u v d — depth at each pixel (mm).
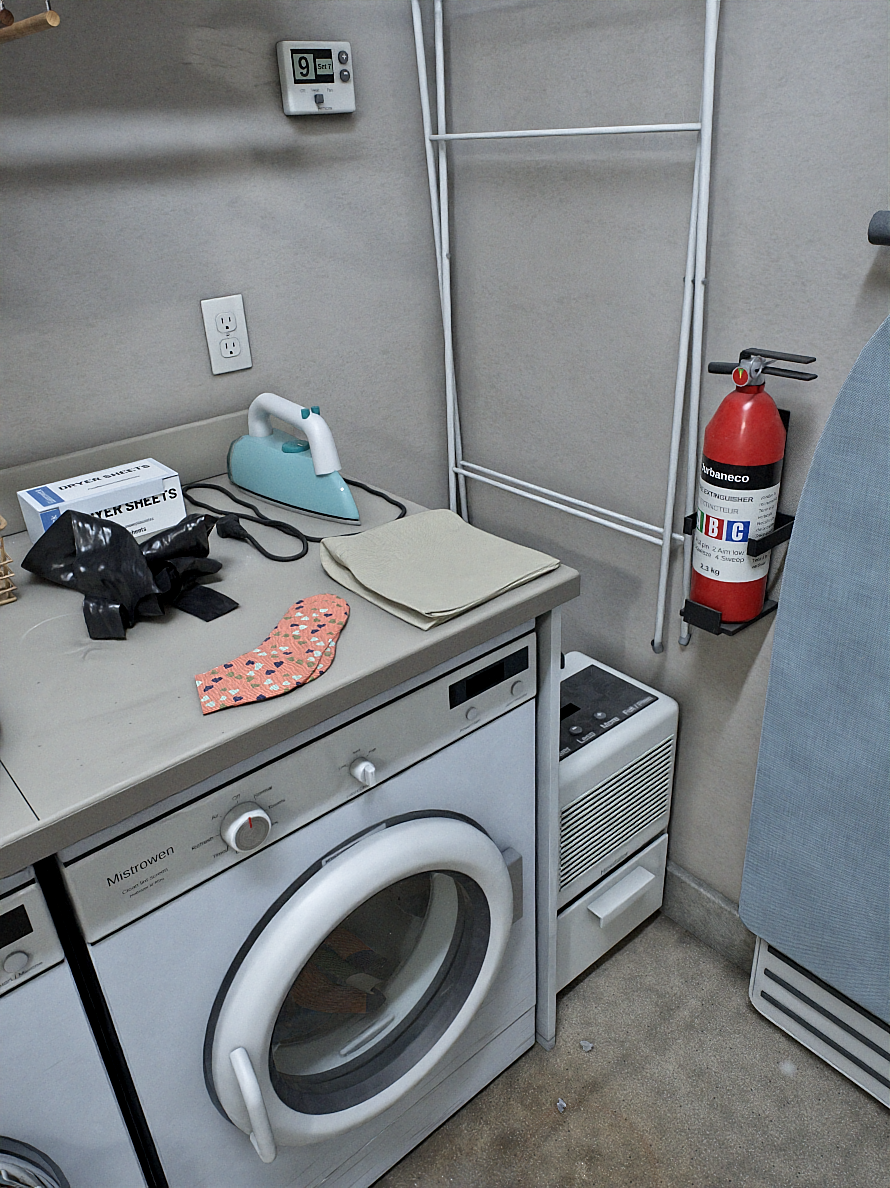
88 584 991
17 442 1260
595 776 1397
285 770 925
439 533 1161
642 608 1549
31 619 1028
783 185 1113
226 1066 976
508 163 1444
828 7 1007
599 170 1315
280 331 1466
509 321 1563
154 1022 929
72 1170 924
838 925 1273
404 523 1160
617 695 1514
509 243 1501
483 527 1818
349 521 1224
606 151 1294
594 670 1586
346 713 957
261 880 961
